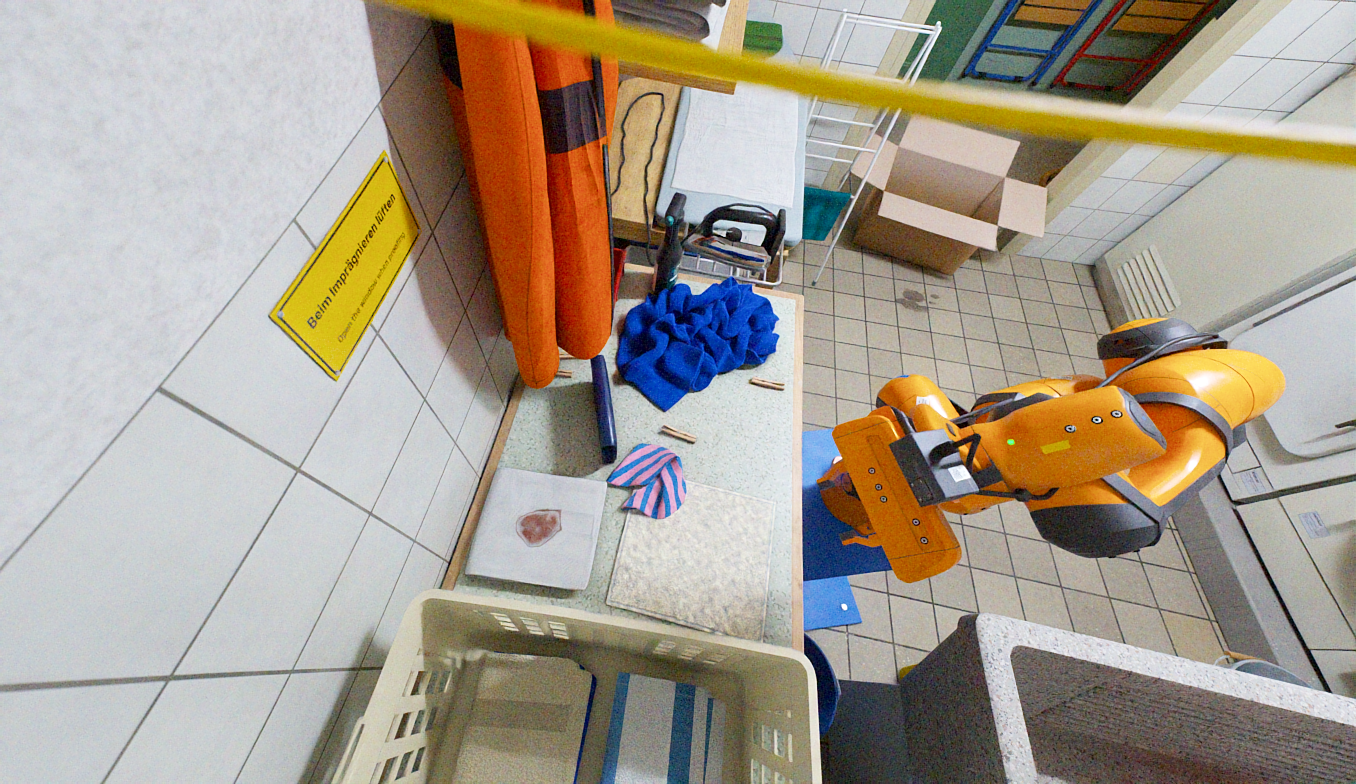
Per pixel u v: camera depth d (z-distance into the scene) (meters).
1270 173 1.973
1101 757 1.119
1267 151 0.082
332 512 0.507
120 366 0.296
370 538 0.589
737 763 0.755
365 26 0.438
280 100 0.366
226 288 0.347
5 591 0.271
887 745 1.235
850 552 1.115
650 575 0.866
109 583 0.316
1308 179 1.866
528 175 0.512
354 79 0.433
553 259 0.696
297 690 0.519
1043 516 0.598
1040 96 3.243
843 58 1.985
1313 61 1.865
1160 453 0.503
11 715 0.288
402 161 0.515
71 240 0.265
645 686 0.740
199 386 0.342
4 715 0.285
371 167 0.469
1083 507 0.567
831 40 1.747
